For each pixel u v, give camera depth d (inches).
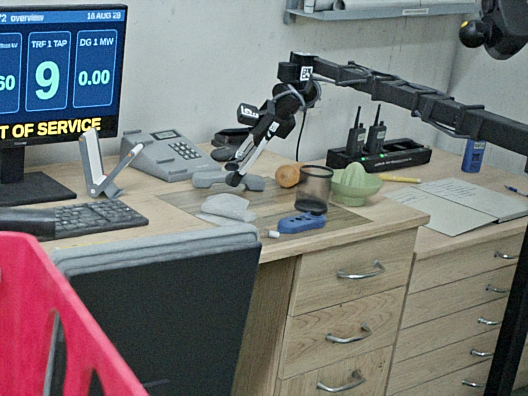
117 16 93.01
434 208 111.91
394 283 99.82
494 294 113.03
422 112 81.26
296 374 95.79
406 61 131.43
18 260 33.25
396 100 84.28
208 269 69.99
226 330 73.82
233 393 100.82
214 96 113.88
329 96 125.18
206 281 70.44
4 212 46.69
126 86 106.03
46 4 96.74
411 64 132.25
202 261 69.35
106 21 92.60
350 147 121.77
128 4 102.34
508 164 133.19
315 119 125.22
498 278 112.26
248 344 97.70
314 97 93.50
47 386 69.11
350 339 96.05
